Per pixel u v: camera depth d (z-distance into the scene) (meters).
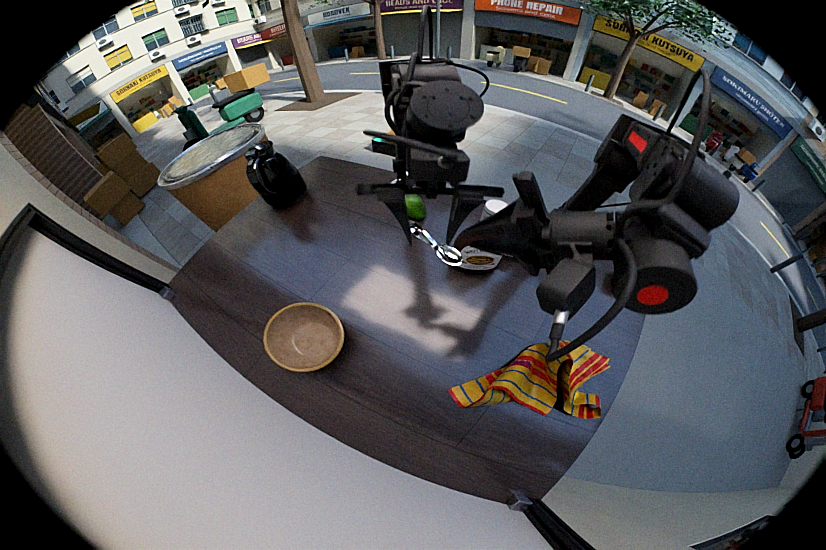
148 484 0.067
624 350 0.499
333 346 0.510
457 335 0.532
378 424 0.449
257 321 0.548
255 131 0.765
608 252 0.183
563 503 0.472
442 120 0.165
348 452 0.393
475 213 0.682
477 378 0.486
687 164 0.080
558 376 0.463
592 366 0.458
